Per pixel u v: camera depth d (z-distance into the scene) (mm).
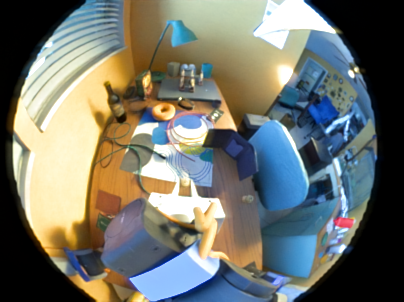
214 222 76
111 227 63
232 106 1159
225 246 246
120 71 491
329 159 411
